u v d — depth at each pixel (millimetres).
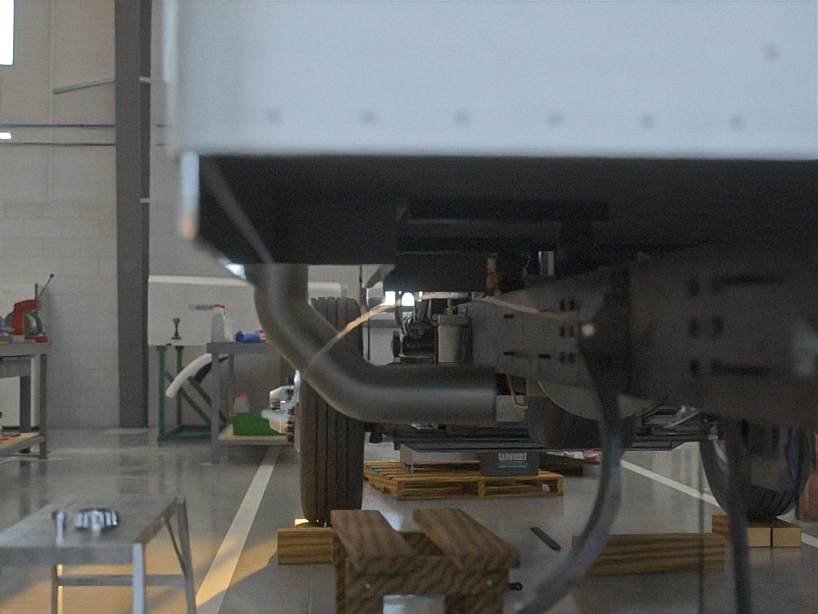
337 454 5470
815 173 2720
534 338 3700
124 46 12991
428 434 5969
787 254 1680
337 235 3149
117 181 13122
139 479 8518
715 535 5167
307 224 3145
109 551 2707
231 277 13894
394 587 3100
